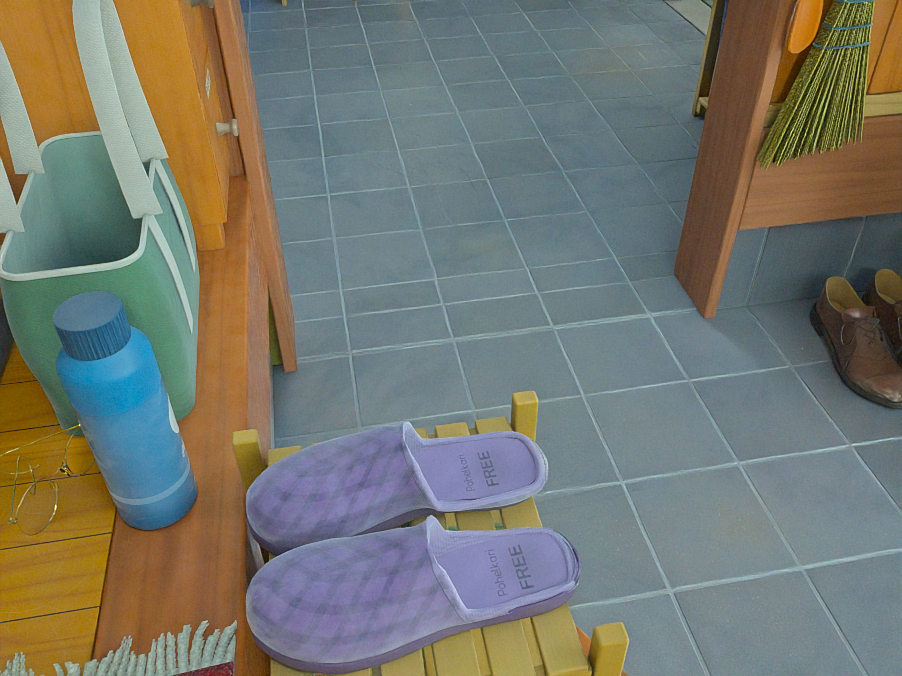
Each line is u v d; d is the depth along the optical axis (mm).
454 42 2772
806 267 1593
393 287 1691
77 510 755
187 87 936
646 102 2388
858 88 1299
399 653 558
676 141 2194
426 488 622
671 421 1389
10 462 800
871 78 1347
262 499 618
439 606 551
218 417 846
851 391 1443
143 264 731
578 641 574
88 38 676
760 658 1059
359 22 2931
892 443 1347
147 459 680
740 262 1552
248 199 1191
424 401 1430
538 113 2334
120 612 673
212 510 754
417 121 2299
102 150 921
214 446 815
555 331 1580
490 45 2749
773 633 1086
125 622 666
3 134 931
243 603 681
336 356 1525
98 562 711
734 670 1047
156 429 673
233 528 738
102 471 692
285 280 1475
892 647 1070
